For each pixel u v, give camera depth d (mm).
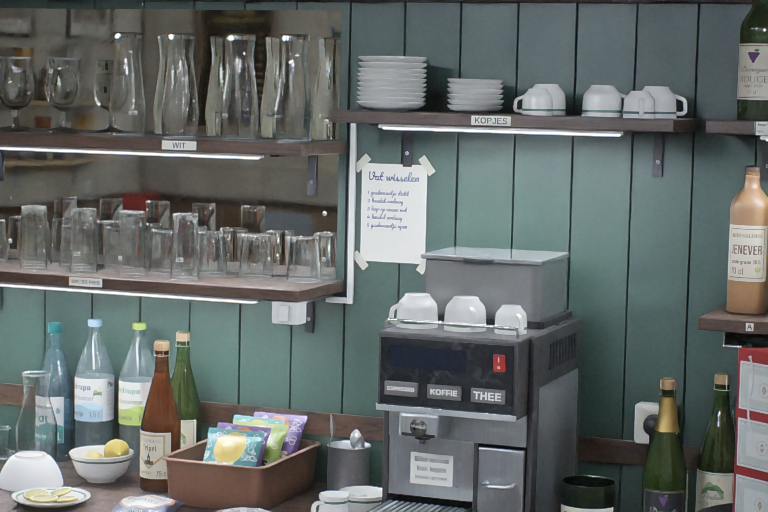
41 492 3737
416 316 3444
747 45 3450
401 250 3880
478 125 3544
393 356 3392
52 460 3886
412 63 3657
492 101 3642
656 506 3469
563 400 3569
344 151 3894
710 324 3410
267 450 3808
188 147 3773
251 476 3655
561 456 3577
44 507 3657
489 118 3534
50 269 4010
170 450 3844
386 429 3489
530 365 3376
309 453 3876
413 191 3860
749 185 3469
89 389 4062
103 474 3899
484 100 3635
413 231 3867
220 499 3688
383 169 3881
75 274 3917
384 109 3680
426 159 3843
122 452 3928
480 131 3560
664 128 3413
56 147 3901
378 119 3618
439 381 3363
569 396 3610
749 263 3457
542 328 3481
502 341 3318
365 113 3627
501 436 3406
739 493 3282
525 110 3530
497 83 3659
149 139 3806
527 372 3371
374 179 3890
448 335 3360
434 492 3468
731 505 3449
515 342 3310
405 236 3874
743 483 3273
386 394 3397
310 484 3902
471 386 3342
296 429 3920
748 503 3265
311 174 3936
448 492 3458
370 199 3896
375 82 3656
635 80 3690
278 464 3725
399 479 3492
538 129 3514
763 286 3469
